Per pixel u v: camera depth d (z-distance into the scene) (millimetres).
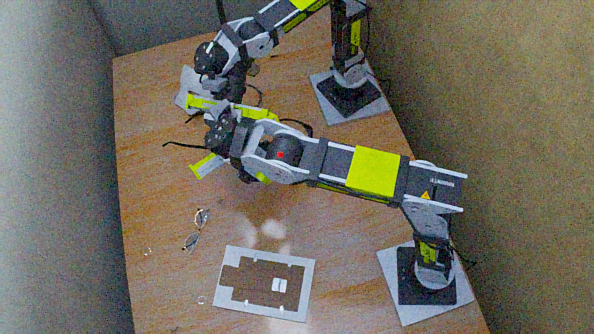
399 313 918
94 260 960
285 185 1100
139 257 1017
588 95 603
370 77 1242
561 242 759
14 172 691
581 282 711
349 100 1181
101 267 990
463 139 1086
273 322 935
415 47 1227
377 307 943
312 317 938
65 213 869
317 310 946
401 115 1495
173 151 1161
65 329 724
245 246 1025
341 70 1078
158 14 1515
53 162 867
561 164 716
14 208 664
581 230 691
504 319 1057
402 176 575
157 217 1068
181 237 1040
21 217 681
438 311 916
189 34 1651
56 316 707
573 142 668
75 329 764
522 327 966
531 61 729
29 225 703
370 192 571
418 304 913
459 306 919
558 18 621
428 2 1064
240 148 600
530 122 783
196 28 1633
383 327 921
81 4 1263
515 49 767
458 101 1060
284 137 632
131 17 1487
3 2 737
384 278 968
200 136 1181
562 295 780
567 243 740
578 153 661
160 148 1167
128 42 1589
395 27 1331
